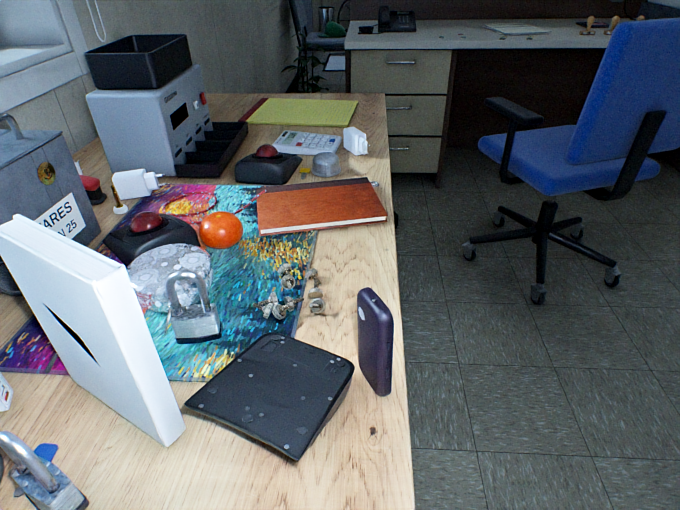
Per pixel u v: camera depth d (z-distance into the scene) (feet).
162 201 2.684
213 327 1.702
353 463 1.324
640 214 7.150
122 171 2.947
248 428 1.177
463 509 3.502
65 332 1.298
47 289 1.172
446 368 4.659
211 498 1.247
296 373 1.393
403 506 1.220
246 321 1.818
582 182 4.678
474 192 7.874
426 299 5.558
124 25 4.170
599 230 6.784
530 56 8.453
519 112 4.508
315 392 1.327
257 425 1.189
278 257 2.184
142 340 1.142
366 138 3.499
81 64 3.527
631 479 3.668
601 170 4.762
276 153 2.930
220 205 2.629
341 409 1.478
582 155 4.262
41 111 3.139
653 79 3.898
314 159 2.926
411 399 4.353
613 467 3.754
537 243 5.747
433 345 4.927
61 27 3.316
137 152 2.858
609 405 4.252
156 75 2.677
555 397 4.339
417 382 4.519
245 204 2.633
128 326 1.088
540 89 8.796
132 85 2.701
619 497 3.552
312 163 3.123
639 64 3.747
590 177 4.693
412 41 6.510
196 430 1.423
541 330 5.082
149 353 1.178
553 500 3.544
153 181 2.705
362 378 1.581
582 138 4.151
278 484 1.276
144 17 4.534
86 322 1.140
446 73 6.803
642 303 5.421
